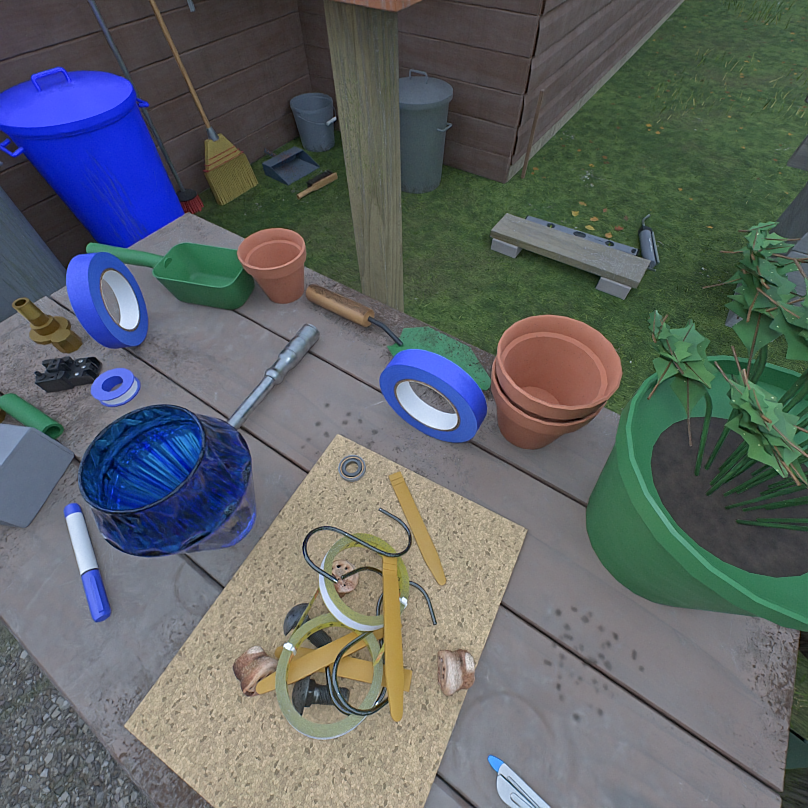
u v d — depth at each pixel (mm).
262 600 381
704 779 314
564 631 370
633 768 317
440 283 1920
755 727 331
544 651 361
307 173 2493
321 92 2668
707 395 248
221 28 2068
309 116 2451
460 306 1832
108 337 501
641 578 340
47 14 1547
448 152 2468
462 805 307
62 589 392
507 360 424
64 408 510
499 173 2382
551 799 308
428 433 480
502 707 339
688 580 278
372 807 302
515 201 2308
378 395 518
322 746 322
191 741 324
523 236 1959
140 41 1819
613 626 372
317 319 594
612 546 359
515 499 440
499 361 384
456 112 2276
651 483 309
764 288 217
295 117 2501
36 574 400
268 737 325
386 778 311
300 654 352
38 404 513
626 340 1711
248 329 584
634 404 304
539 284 1911
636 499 275
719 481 279
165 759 318
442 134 2147
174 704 338
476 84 2117
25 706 1029
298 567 397
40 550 413
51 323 567
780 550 283
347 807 302
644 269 1807
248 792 307
